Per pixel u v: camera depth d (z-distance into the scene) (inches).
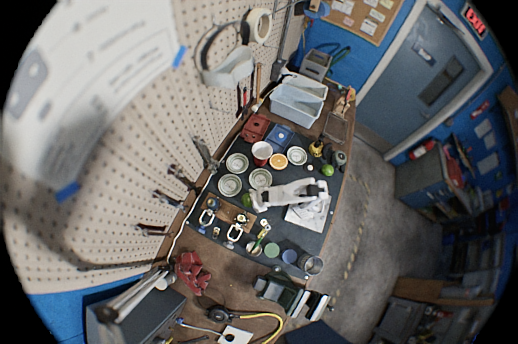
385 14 20.19
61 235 2.85
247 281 19.68
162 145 11.51
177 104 10.70
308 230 23.63
